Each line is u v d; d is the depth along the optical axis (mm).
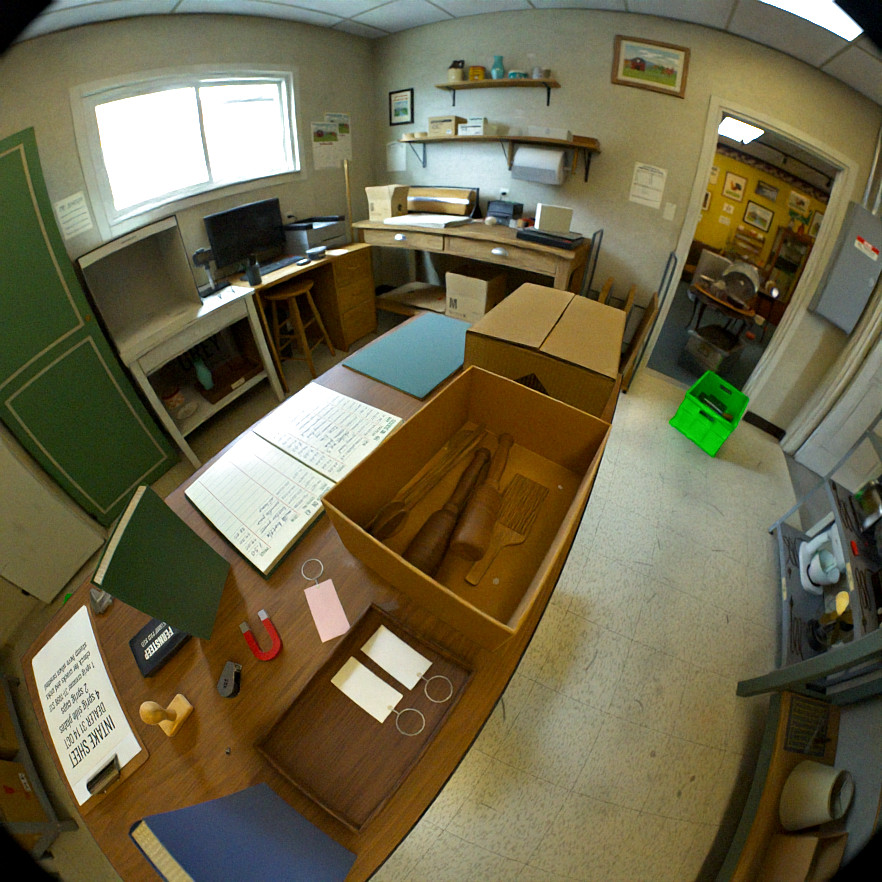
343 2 794
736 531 1272
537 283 2348
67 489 919
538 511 509
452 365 812
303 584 425
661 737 695
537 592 296
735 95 707
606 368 503
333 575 439
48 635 254
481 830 543
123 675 268
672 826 430
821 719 388
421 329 953
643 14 615
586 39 920
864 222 572
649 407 1974
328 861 140
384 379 765
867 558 568
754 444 1741
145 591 248
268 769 236
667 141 1169
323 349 2395
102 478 1103
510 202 1875
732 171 3158
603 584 1156
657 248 1668
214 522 467
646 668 894
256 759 242
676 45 673
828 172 1495
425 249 1915
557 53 1075
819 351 1262
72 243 788
